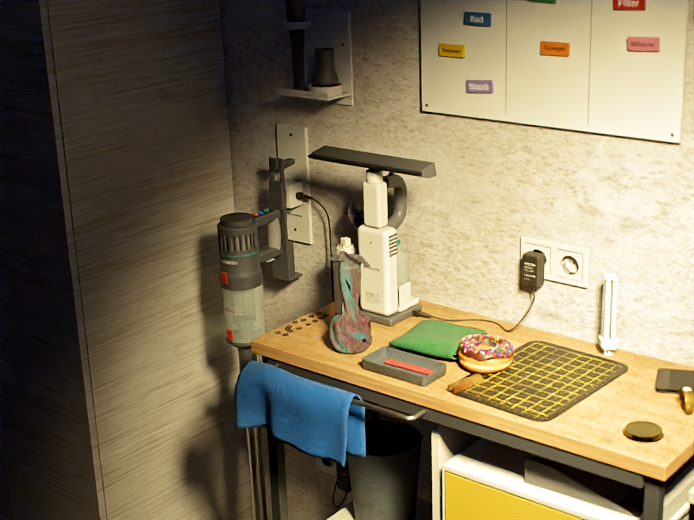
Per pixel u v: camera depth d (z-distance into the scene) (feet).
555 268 7.618
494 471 7.019
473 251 8.034
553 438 6.456
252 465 9.102
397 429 8.670
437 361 7.226
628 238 7.249
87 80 8.056
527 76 7.332
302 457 9.739
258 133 9.034
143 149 8.558
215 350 9.537
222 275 8.494
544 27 7.163
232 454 9.931
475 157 7.810
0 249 8.739
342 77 8.324
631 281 7.319
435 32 7.680
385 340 7.749
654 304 7.260
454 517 7.172
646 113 6.892
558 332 7.772
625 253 7.291
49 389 8.838
